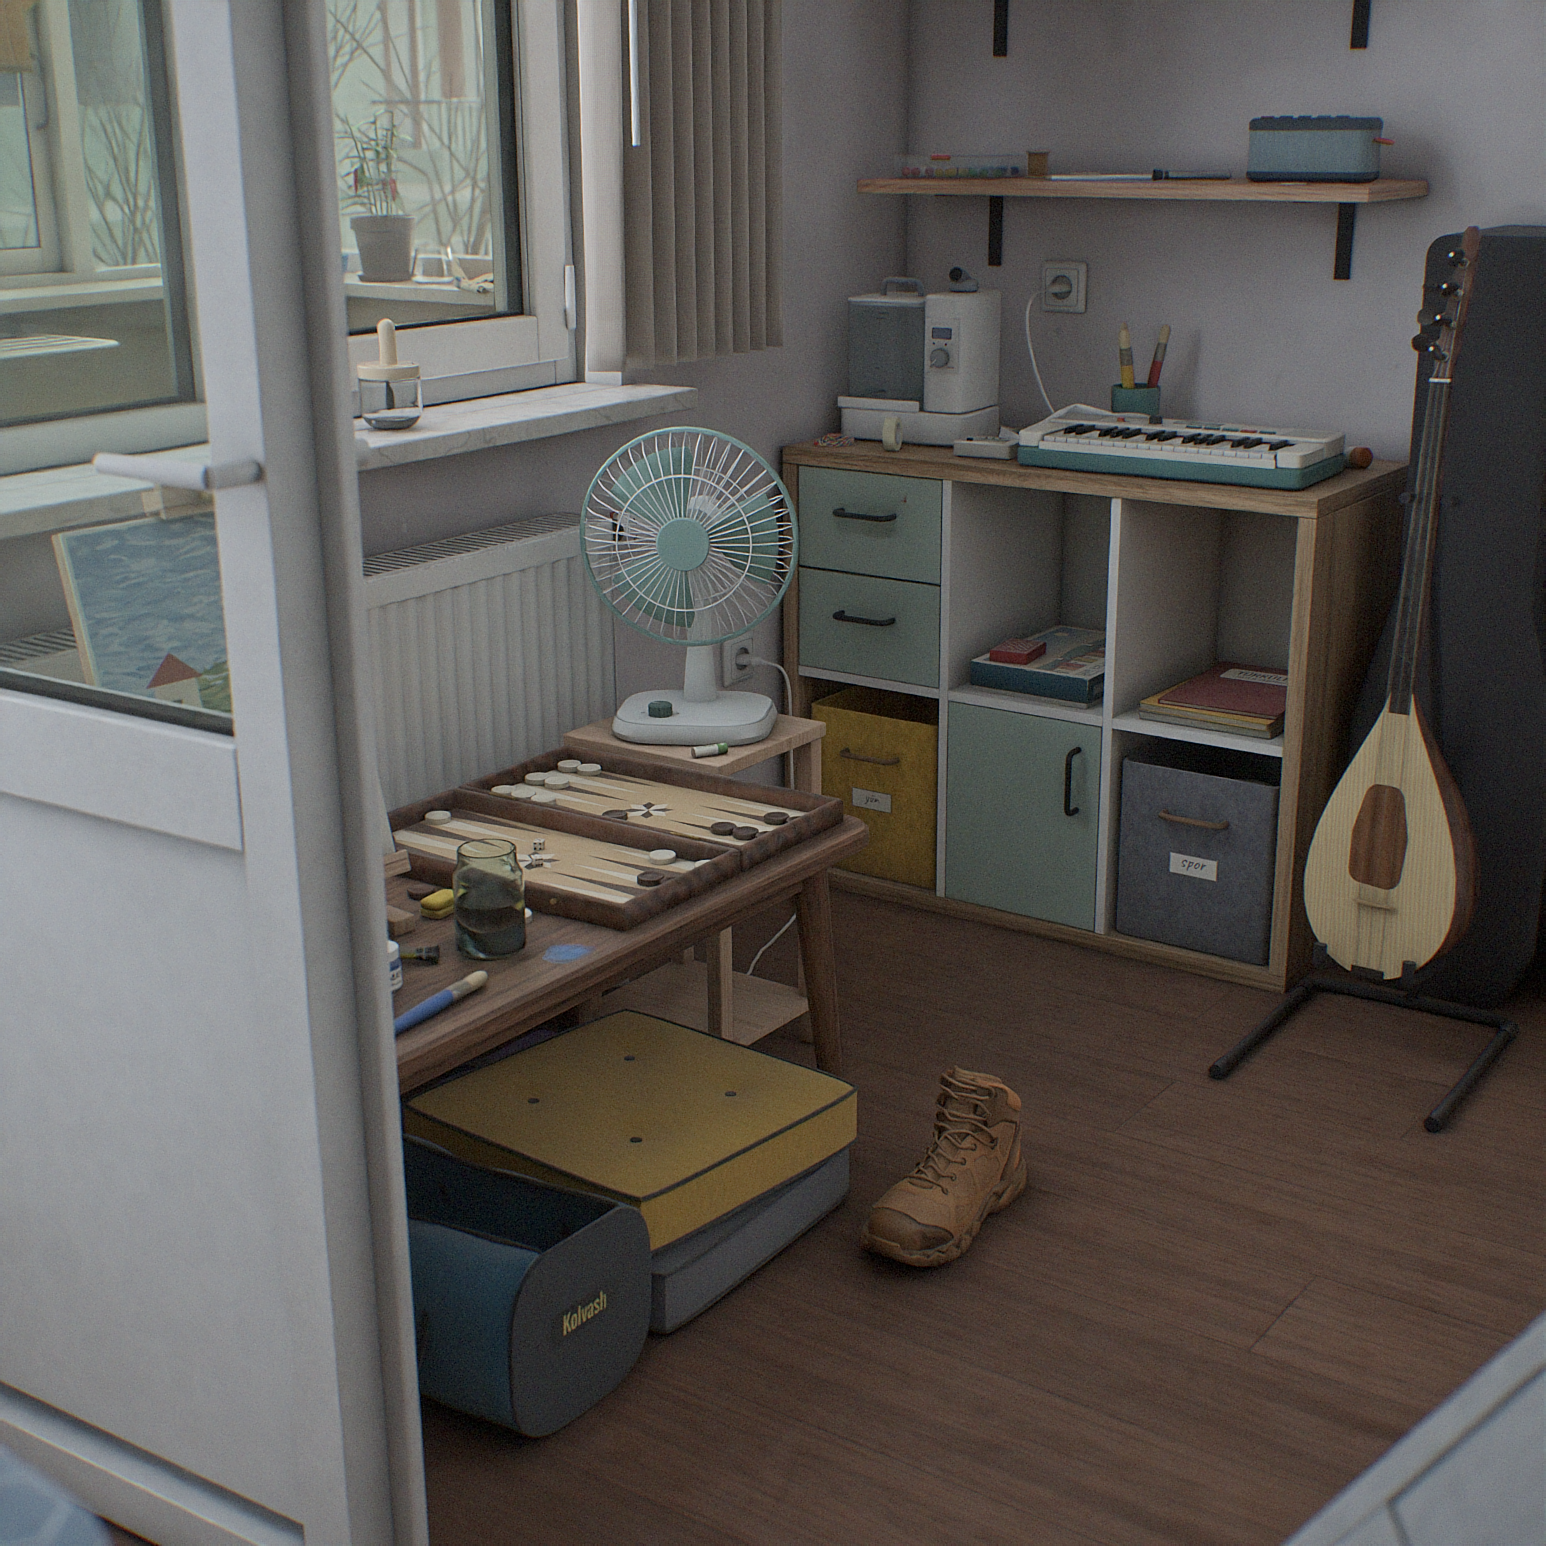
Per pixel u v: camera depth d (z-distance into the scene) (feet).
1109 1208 8.753
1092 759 11.128
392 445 8.910
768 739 9.617
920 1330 7.895
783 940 11.554
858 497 11.560
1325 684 10.556
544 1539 6.763
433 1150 7.841
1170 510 11.151
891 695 12.861
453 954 7.393
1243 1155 9.185
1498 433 9.875
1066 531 12.300
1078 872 11.349
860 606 11.729
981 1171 8.562
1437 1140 9.308
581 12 9.343
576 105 10.367
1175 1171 9.051
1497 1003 10.586
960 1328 7.907
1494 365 9.810
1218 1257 8.382
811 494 11.732
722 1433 7.294
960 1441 7.244
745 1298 8.111
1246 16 11.050
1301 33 10.911
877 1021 10.534
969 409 11.586
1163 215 11.571
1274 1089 9.791
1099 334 11.958
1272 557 11.619
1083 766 11.170
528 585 9.708
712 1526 6.820
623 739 9.592
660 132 9.720
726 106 9.997
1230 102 11.209
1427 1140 9.309
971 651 11.678
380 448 8.856
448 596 9.289
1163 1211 8.728
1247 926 10.912
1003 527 11.736
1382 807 9.817
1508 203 10.539
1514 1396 3.109
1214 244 11.448
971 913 11.796
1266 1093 9.753
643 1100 8.413
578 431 10.424
